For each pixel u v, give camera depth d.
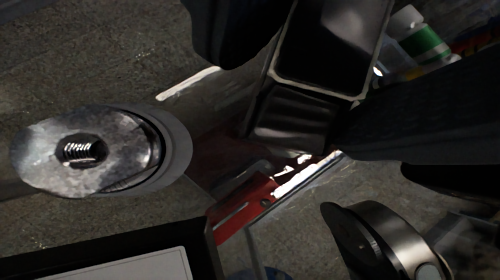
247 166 0.456
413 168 0.079
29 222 0.863
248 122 0.053
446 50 0.080
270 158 0.581
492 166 0.056
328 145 0.054
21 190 0.151
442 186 0.067
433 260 0.050
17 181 0.154
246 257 1.003
